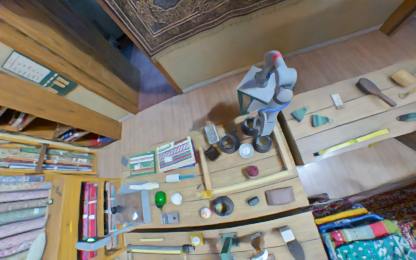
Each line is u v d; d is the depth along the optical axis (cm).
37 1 108.3
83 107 178.9
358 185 110.9
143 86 268.4
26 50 94.2
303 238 60.2
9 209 100.1
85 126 175.4
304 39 155.8
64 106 151.6
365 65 142.1
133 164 107.2
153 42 124.0
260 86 100.6
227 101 192.5
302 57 176.0
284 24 132.9
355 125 63.6
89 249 51.6
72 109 161.5
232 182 81.2
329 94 73.6
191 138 99.9
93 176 225.5
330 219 72.6
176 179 88.1
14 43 86.7
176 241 80.7
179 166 87.8
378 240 50.5
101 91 172.0
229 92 196.2
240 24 127.8
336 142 64.8
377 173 107.8
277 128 82.5
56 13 125.6
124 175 109.9
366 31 150.8
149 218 86.7
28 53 96.5
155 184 92.4
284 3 108.2
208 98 204.3
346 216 69.8
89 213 149.6
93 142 239.5
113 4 85.6
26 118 130.3
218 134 94.3
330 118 69.5
